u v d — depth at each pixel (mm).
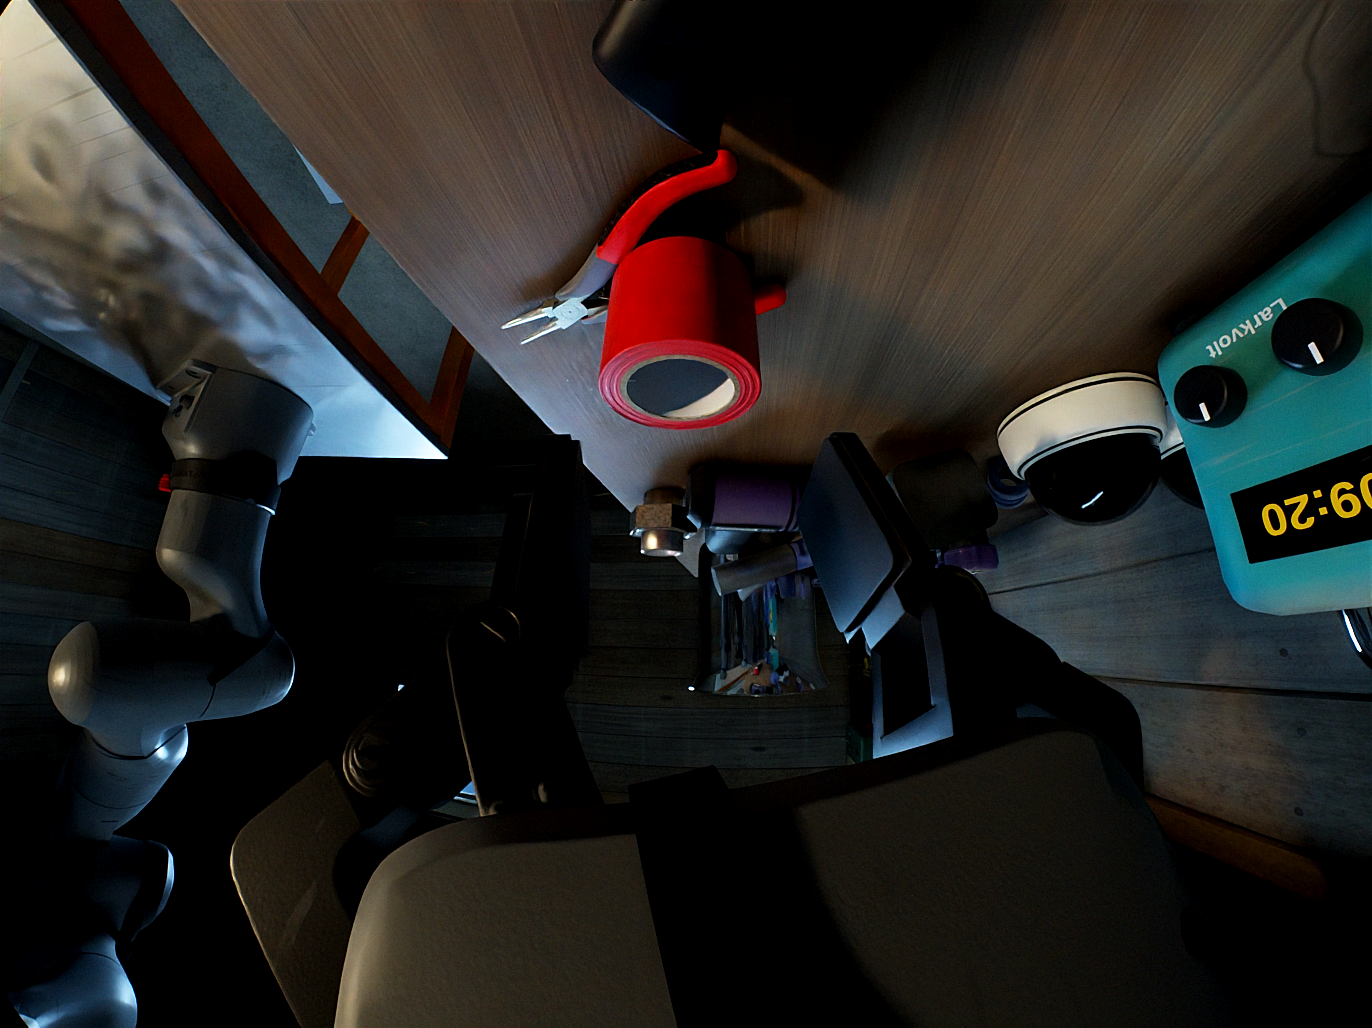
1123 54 61
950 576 71
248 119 541
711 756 1721
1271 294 93
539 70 81
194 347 282
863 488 81
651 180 112
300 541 2305
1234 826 212
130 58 89
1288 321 83
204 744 1572
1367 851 104
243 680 317
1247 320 105
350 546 2242
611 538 2077
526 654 52
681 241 129
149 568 1431
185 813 1358
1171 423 212
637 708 1816
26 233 121
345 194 105
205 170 158
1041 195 108
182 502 289
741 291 134
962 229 127
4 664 728
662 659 1873
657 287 123
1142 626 361
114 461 1267
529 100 89
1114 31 57
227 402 323
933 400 247
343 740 1876
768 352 208
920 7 65
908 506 271
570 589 65
